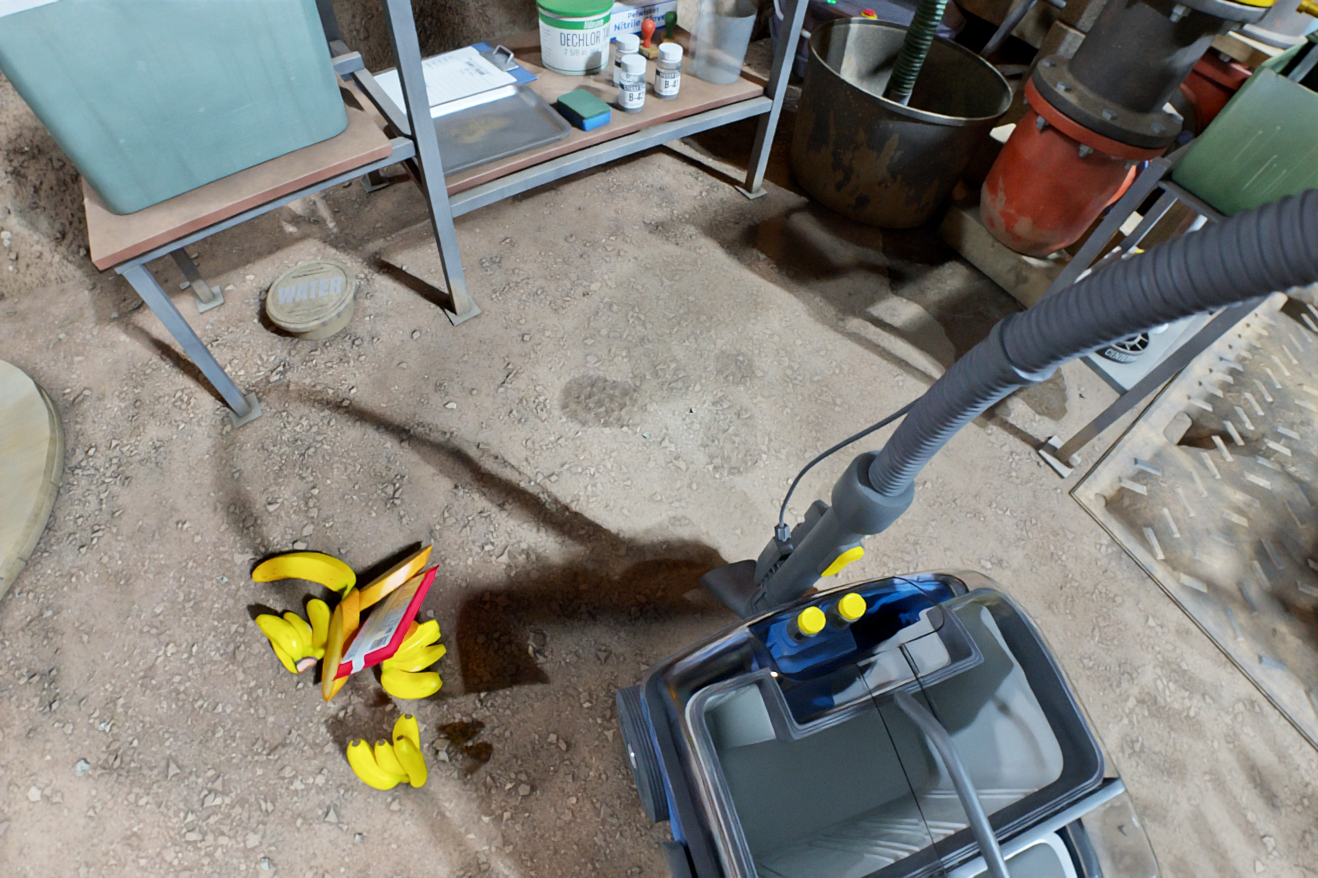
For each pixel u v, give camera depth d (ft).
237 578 2.782
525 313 3.813
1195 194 2.287
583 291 3.940
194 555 2.823
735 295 4.009
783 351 3.776
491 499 3.117
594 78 3.823
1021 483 3.358
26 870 2.029
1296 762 2.530
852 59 4.676
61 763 2.256
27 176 3.637
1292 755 2.548
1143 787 2.464
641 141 3.548
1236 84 3.843
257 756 2.367
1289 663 2.797
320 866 2.169
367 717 2.503
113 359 3.454
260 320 3.682
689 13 5.780
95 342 3.519
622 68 3.371
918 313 4.059
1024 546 3.135
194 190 2.375
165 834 2.164
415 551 2.938
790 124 5.311
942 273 4.317
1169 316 0.640
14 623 2.550
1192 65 2.796
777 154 5.005
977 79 4.284
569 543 3.019
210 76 2.093
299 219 4.236
